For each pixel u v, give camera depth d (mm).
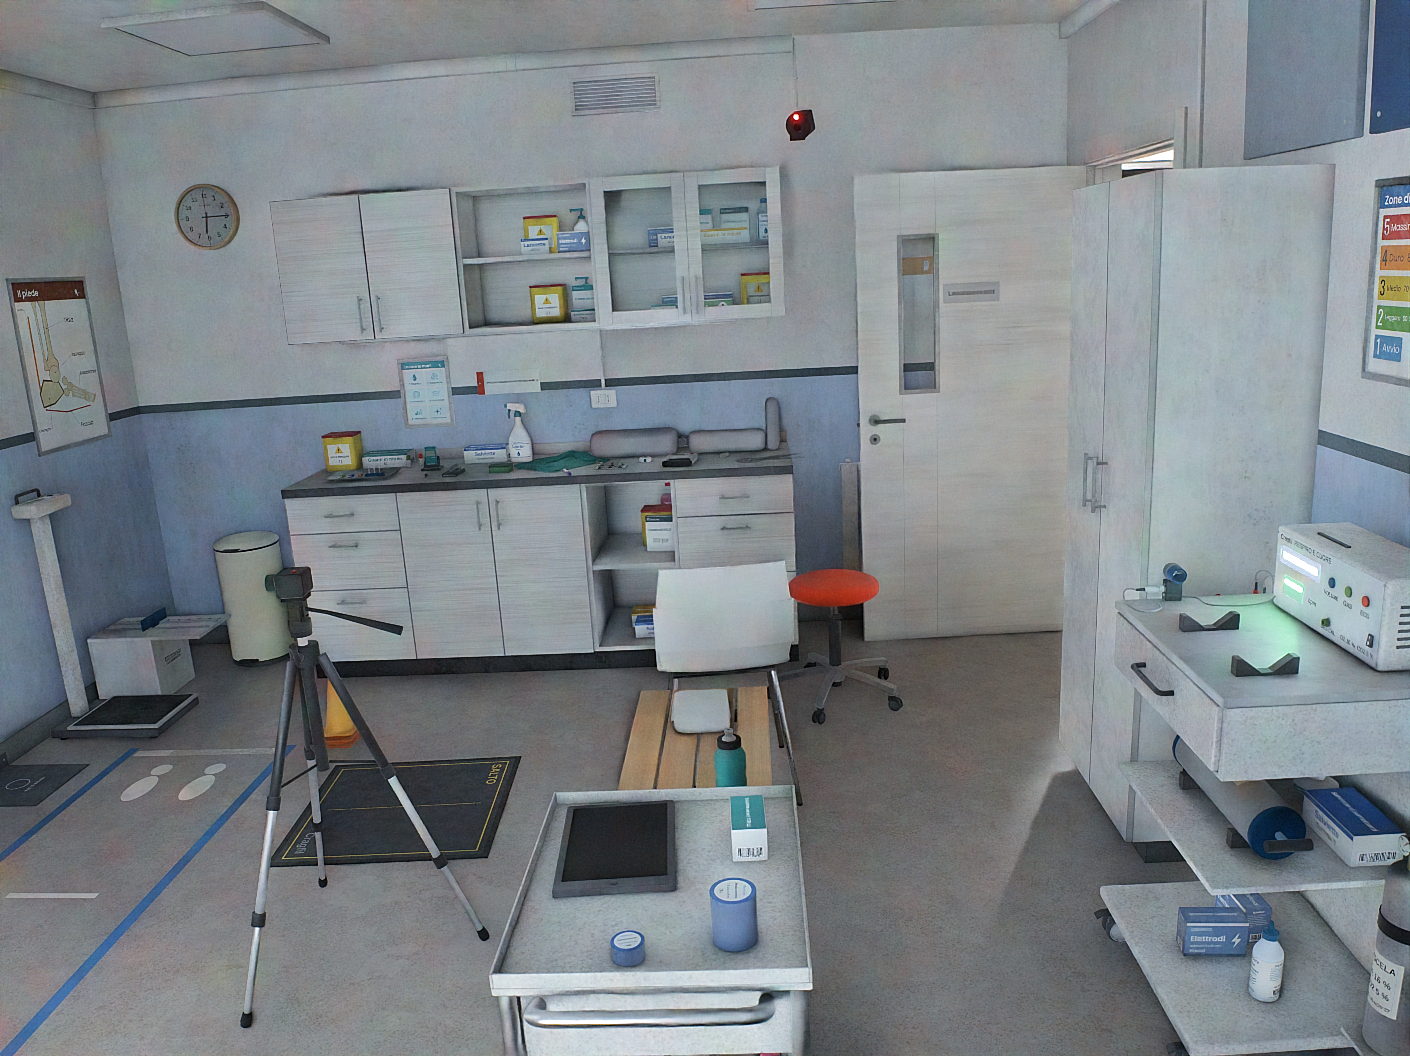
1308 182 2520
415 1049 2407
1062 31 4463
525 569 4573
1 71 4063
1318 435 2666
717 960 1396
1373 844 2051
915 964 2615
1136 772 2515
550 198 4757
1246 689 1947
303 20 3764
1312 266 2568
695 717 2974
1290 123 2662
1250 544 2744
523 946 1448
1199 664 2078
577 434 5029
